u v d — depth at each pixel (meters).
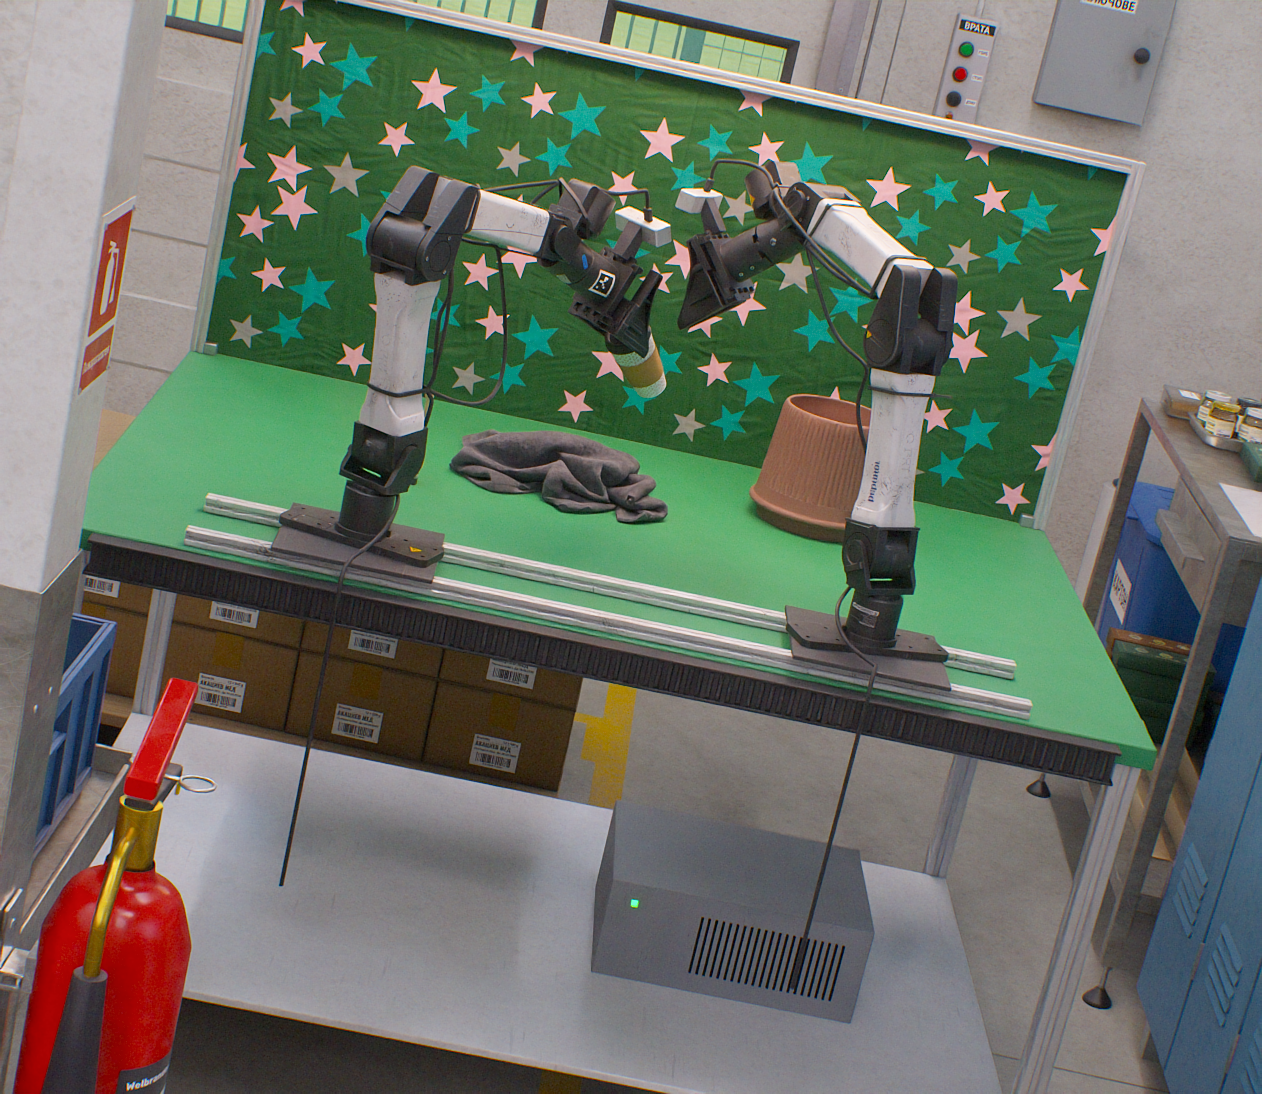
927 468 4.037
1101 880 3.196
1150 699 5.084
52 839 2.319
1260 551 4.156
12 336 1.717
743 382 4.001
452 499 3.514
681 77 3.867
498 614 3.096
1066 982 3.243
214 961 3.382
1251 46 5.621
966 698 3.135
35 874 2.246
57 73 1.666
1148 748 3.135
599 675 3.084
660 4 5.553
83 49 1.661
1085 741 3.118
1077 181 3.904
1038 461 4.031
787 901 3.601
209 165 5.669
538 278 3.958
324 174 3.916
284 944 3.470
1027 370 3.990
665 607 3.257
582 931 3.707
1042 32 5.636
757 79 3.847
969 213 3.920
